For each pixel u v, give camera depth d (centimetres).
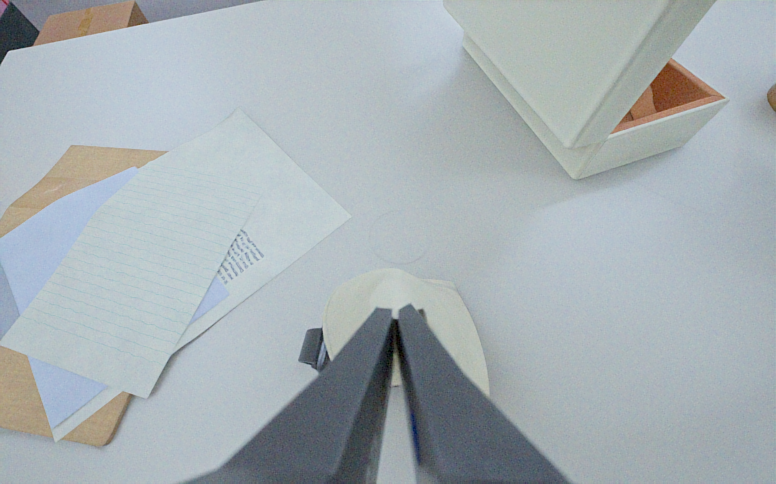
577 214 29.9
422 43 44.6
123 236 30.3
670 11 17.6
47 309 27.8
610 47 20.8
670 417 21.8
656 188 30.7
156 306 27.3
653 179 31.3
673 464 20.6
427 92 39.5
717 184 30.5
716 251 27.3
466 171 33.2
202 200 32.3
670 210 29.5
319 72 42.8
